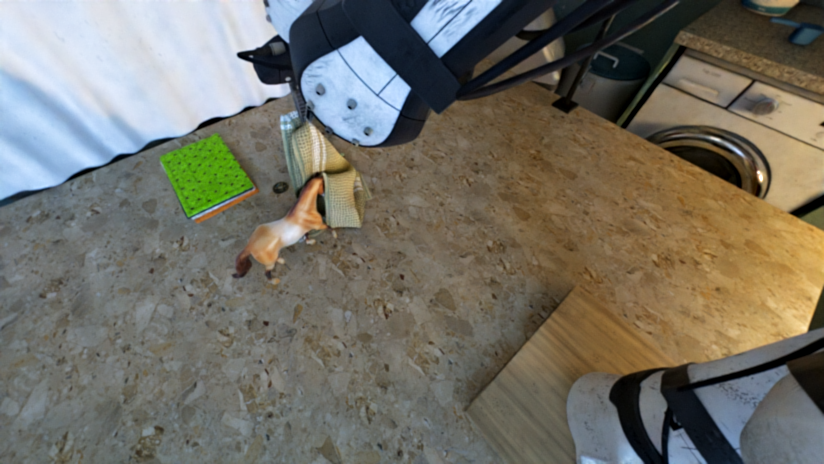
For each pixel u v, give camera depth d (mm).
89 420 438
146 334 509
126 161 744
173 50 699
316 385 470
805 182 936
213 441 427
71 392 458
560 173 752
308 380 474
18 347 493
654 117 1141
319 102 179
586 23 130
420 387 472
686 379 279
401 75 140
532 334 508
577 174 751
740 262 615
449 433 438
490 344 511
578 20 102
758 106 906
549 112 900
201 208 632
